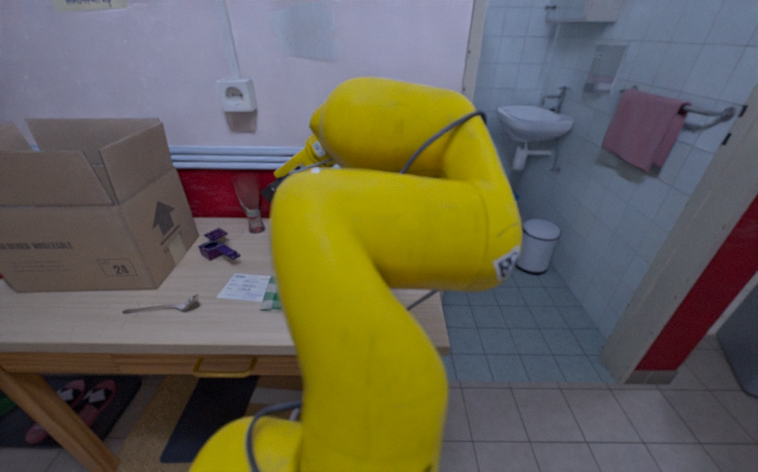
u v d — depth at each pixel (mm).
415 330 169
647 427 1177
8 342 534
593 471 1057
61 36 677
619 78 1447
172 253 691
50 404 710
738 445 1129
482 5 639
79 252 586
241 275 682
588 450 1110
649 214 1276
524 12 1931
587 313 1650
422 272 209
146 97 741
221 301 618
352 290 153
